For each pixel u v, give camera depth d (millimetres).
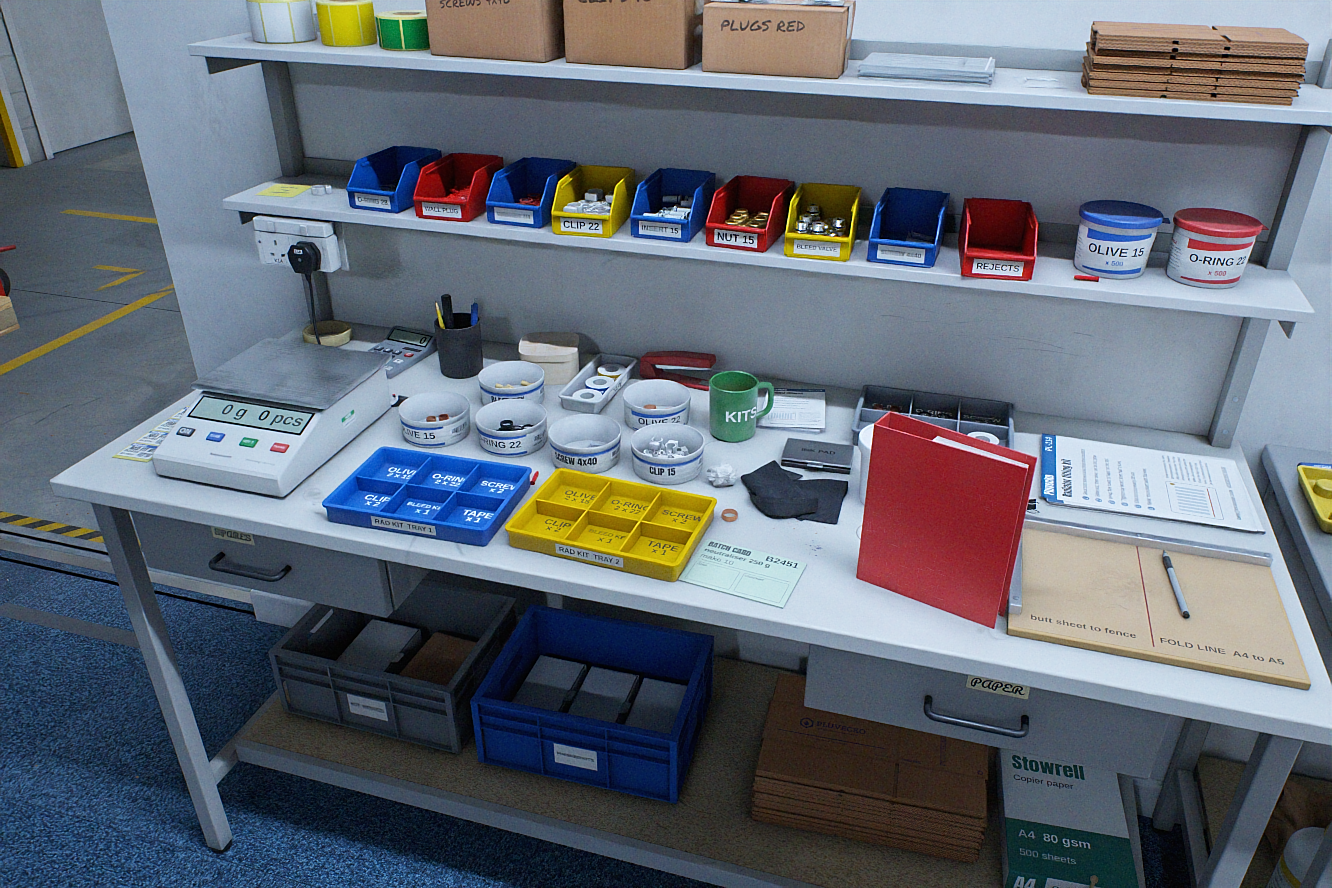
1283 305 1384
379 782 1919
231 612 2680
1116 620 1256
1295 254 1537
